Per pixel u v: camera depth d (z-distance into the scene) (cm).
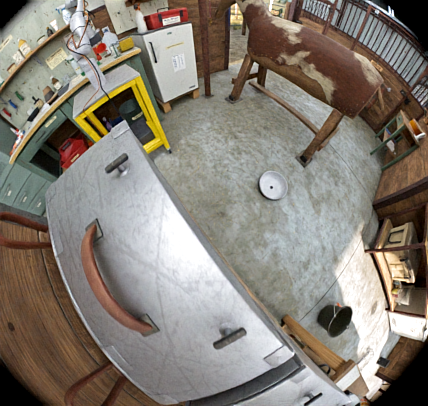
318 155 131.5
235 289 16.6
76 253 18.5
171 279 17.3
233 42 257.0
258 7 51.1
